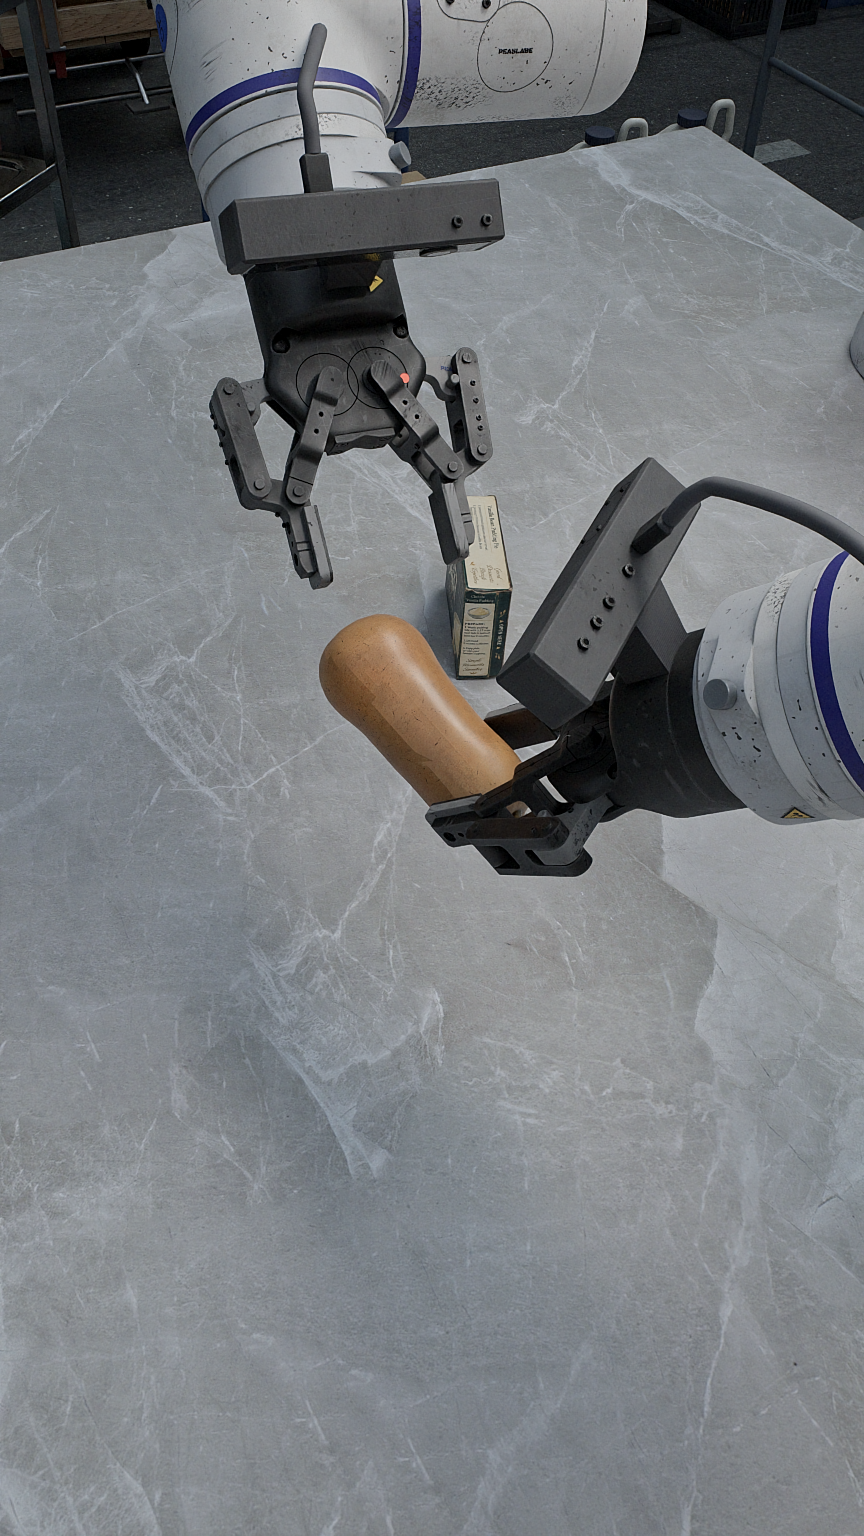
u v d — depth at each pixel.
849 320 1.334
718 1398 0.627
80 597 1.009
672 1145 0.715
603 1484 0.600
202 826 0.858
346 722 0.926
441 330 1.297
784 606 0.455
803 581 0.458
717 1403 0.625
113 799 0.871
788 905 0.828
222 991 0.773
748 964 0.796
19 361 1.236
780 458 1.163
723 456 1.163
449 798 0.614
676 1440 0.614
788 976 0.791
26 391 1.202
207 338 1.274
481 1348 0.639
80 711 0.926
